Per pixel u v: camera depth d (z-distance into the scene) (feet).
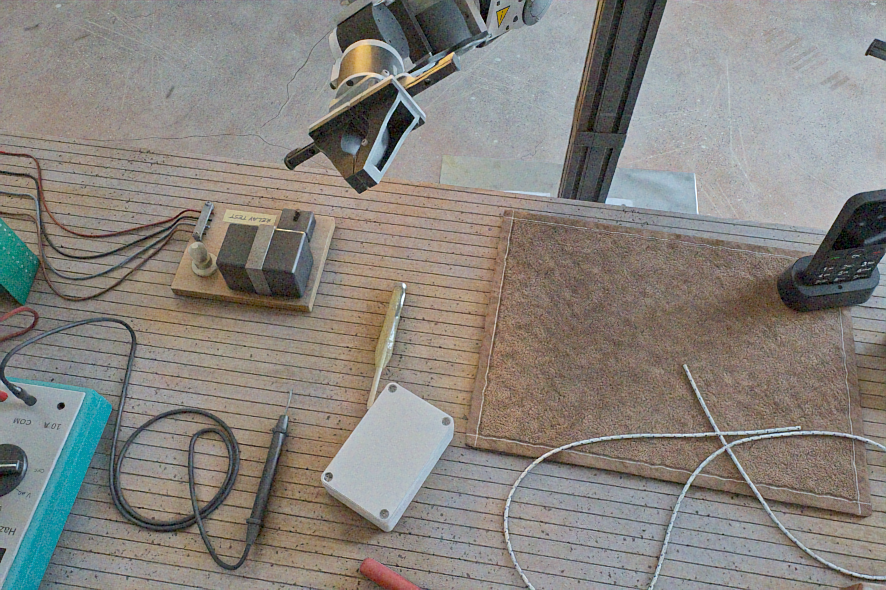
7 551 1.726
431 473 1.953
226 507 1.910
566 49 6.919
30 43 6.989
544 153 6.299
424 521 1.889
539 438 1.982
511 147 6.336
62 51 6.936
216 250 2.255
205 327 2.170
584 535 1.870
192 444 1.983
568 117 6.498
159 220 2.360
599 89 2.779
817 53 6.864
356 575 1.826
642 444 1.972
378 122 1.831
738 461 1.948
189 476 1.936
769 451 1.961
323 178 2.440
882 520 1.886
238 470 1.958
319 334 2.155
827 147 6.313
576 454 1.959
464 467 1.958
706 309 2.173
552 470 1.952
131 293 2.228
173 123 6.493
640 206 4.106
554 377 2.069
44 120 6.513
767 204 6.022
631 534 1.871
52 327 2.172
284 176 2.445
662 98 6.602
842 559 1.839
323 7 7.225
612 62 2.621
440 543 1.862
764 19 7.097
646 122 6.464
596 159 3.076
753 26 7.051
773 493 1.906
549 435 1.986
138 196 2.408
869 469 1.950
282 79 6.750
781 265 2.246
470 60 6.855
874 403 2.040
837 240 1.963
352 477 1.827
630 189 4.165
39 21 7.139
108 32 7.061
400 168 6.230
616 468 1.940
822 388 2.048
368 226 2.344
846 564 1.834
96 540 1.873
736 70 6.767
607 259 2.261
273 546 1.864
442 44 2.306
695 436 1.973
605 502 1.910
